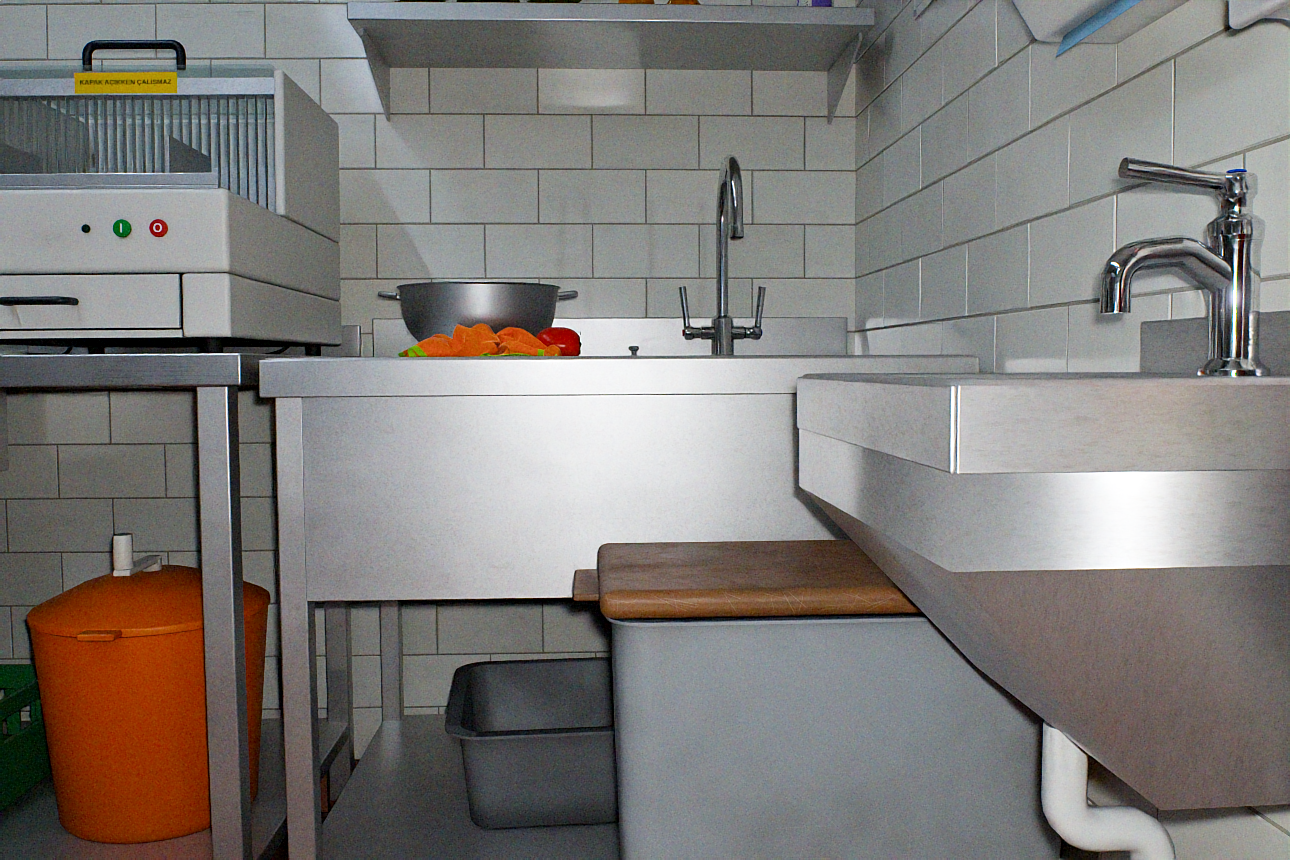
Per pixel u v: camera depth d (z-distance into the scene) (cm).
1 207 127.5
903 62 168.8
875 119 185.9
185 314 129.4
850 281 201.6
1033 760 103.0
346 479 130.1
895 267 174.7
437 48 183.3
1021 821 103.5
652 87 197.7
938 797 102.8
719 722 101.0
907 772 102.4
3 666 171.8
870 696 101.6
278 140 153.2
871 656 101.2
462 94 195.9
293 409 130.9
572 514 131.8
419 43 180.3
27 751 159.7
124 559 144.8
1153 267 73.7
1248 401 54.4
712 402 132.0
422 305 158.5
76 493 196.0
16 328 128.1
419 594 131.4
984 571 54.4
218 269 129.5
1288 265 75.5
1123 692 57.5
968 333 141.3
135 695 141.1
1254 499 55.0
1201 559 55.0
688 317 195.2
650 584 101.8
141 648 140.6
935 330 155.0
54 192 127.9
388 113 193.5
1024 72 121.9
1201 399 54.3
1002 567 54.4
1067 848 111.7
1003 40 127.7
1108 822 75.0
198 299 129.4
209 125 155.0
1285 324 74.4
